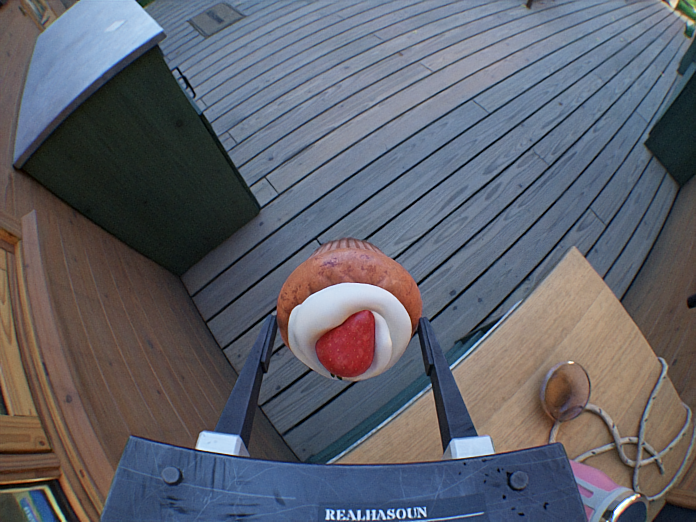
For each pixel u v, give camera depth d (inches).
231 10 91.09
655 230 54.72
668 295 34.45
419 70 72.39
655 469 12.12
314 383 52.08
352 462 14.91
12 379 12.35
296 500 2.91
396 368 51.85
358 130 67.16
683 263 35.34
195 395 35.49
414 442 15.00
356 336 5.82
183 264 57.89
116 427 19.43
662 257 45.41
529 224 57.67
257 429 44.32
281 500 2.90
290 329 6.40
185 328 46.97
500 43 75.44
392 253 57.99
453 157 63.38
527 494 2.80
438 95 69.17
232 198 53.97
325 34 80.18
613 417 13.96
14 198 20.58
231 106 73.25
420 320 6.68
